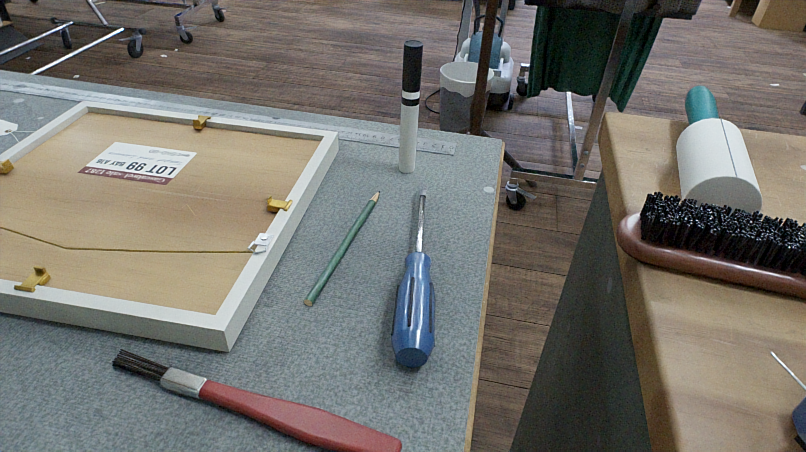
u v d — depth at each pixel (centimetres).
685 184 41.0
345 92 268.8
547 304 157.2
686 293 35.4
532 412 78.4
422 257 41.1
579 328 56.8
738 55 337.7
